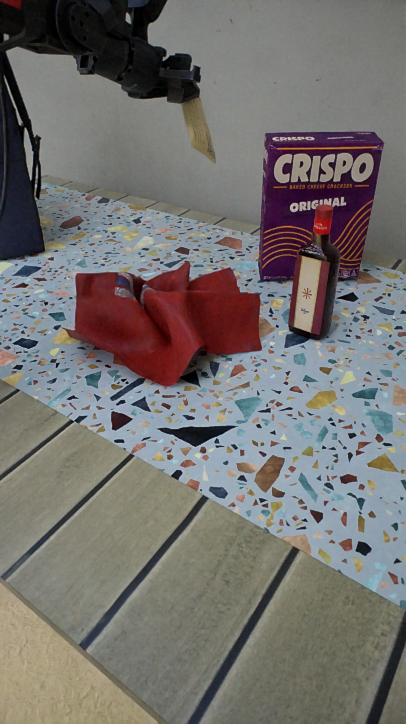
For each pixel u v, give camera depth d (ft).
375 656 1.141
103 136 3.931
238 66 3.013
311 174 2.247
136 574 1.313
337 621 1.205
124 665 1.136
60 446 1.688
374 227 3.050
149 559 1.347
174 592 1.272
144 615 1.226
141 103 3.560
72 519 1.454
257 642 1.170
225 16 2.903
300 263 1.981
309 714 1.053
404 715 1.048
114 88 3.627
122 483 1.556
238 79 3.056
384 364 2.008
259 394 1.876
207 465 1.602
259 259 2.639
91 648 1.167
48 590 1.283
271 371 1.987
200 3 2.947
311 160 2.201
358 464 1.592
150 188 3.932
